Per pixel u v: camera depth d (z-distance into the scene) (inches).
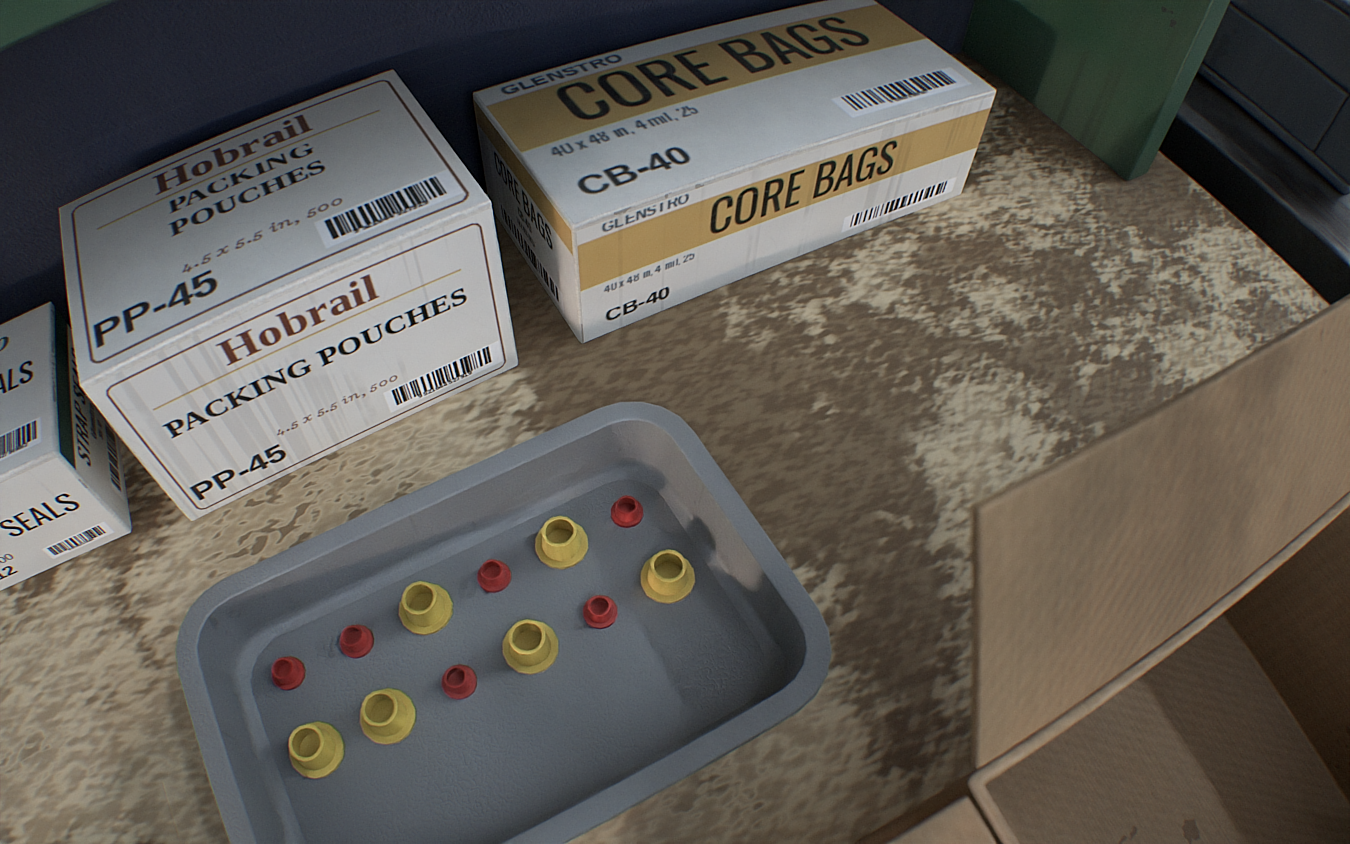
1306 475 9.67
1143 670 9.22
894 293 20.12
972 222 21.78
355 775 13.31
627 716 14.13
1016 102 25.39
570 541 15.36
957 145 20.45
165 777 13.12
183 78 15.35
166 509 16.18
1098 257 21.30
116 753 13.26
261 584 13.76
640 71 19.10
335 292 14.07
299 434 16.09
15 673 13.89
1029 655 8.08
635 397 18.12
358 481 16.74
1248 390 8.26
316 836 12.67
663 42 19.91
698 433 17.65
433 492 14.86
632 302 18.66
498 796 13.26
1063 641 8.27
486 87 19.77
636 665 14.66
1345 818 12.65
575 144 17.40
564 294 18.39
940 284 20.37
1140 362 19.23
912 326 19.54
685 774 12.26
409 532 14.96
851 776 13.75
